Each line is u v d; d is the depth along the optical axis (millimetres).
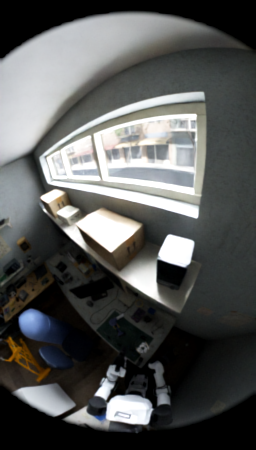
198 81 138
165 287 410
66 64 105
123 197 567
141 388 414
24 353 760
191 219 394
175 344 1224
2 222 1085
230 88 107
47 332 918
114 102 298
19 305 1137
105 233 494
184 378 658
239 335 536
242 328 472
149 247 585
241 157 196
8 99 112
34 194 1545
